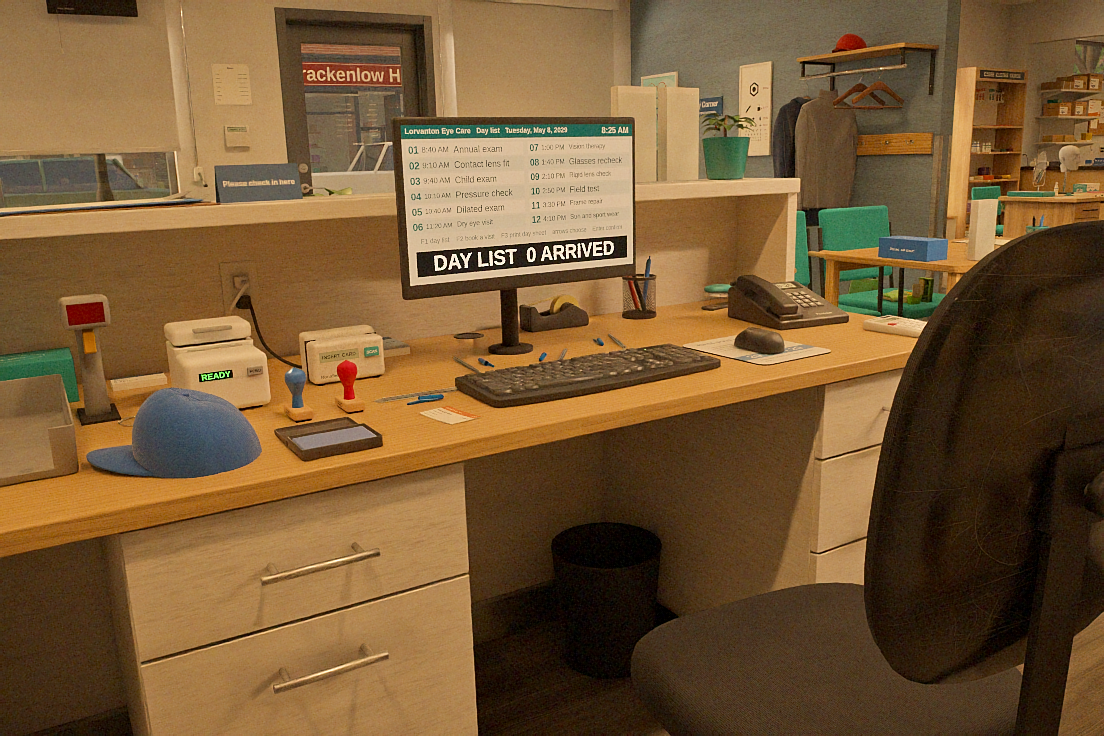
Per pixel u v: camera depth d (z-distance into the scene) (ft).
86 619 5.486
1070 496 2.592
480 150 5.113
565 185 5.447
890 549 2.477
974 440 2.419
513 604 7.079
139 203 4.713
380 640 3.947
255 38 19.263
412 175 4.930
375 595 3.892
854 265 11.795
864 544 5.620
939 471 2.418
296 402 4.323
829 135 17.858
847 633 3.977
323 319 5.914
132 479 3.542
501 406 4.418
